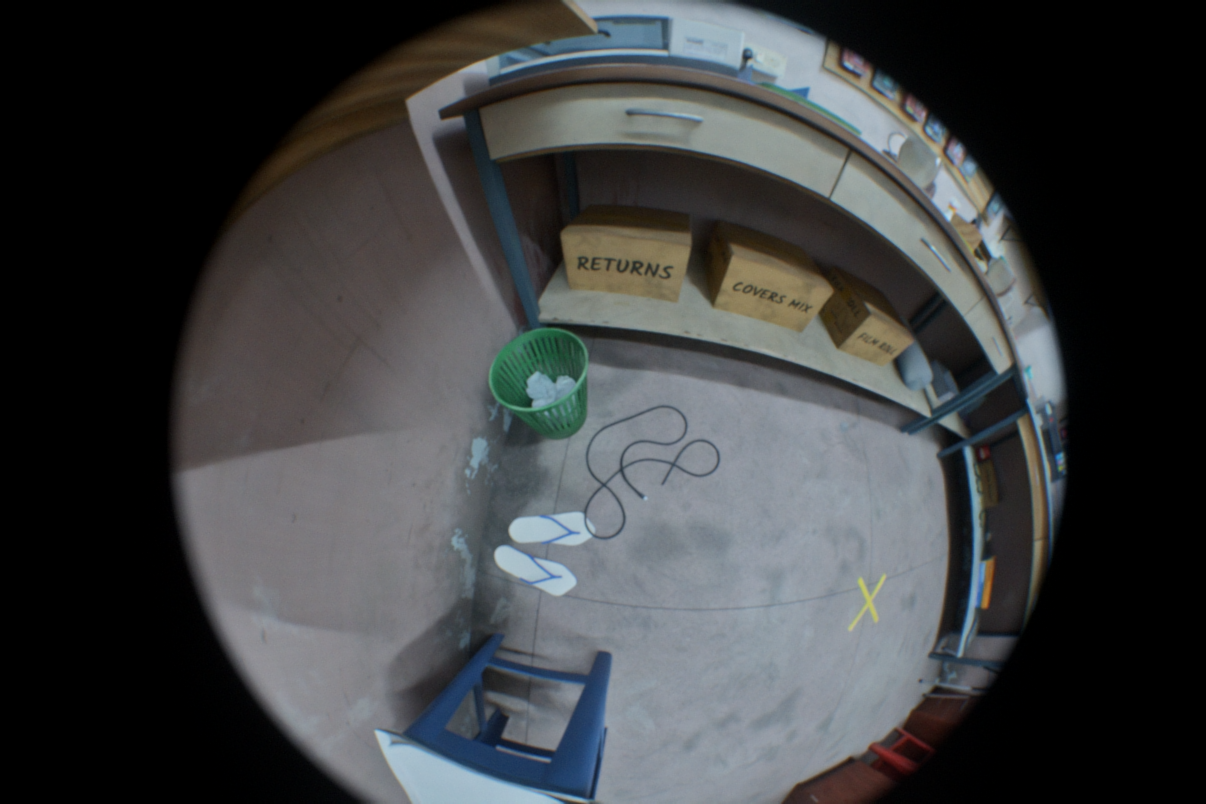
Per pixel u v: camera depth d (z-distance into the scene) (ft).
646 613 1.798
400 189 0.483
